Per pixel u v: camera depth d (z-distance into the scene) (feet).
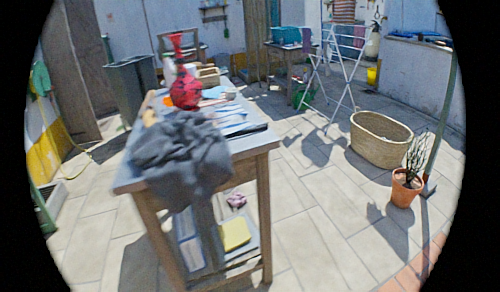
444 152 5.585
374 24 13.405
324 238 4.026
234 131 2.377
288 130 7.863
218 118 2.729
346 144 6.678
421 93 7.843
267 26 12.093
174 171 1.867
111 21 11.612
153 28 12.617
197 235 2.947
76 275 3.584
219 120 2.676
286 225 4.410
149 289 3.461
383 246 3.652
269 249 3.000
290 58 8.889
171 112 3.051
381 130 6.327
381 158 5.350
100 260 3.954
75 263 3.833
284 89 11.893
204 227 3.782
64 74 7.380
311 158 6.271
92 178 6.481
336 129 7.546
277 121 8.589
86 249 4.174
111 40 12.020
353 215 4.380
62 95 7.695
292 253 3.859
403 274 3.100
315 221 4.397
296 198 5.017
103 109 11.523
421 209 4.139
